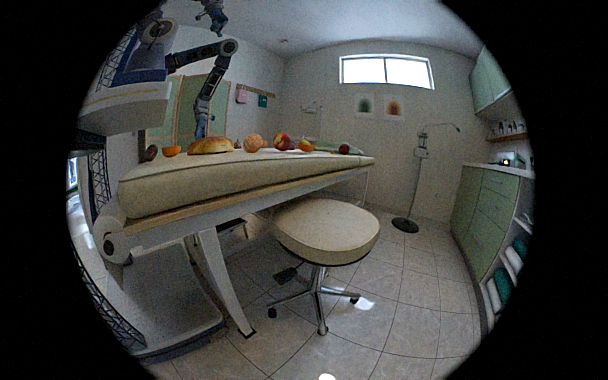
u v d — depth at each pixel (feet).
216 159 0.758
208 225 0.797
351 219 1.469
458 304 1.061
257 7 2.301
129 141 2.286
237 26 3.331
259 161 0.979
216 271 0.878
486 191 1.624
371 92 5.075
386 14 1.861
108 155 1.613
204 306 1.155
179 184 0.559
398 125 4.847
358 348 1.115
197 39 2.845
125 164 2.345
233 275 2.404
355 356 0.992
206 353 0.783
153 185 0.443
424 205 4.766
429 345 0.665
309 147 1.895
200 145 1.045
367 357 0.929
